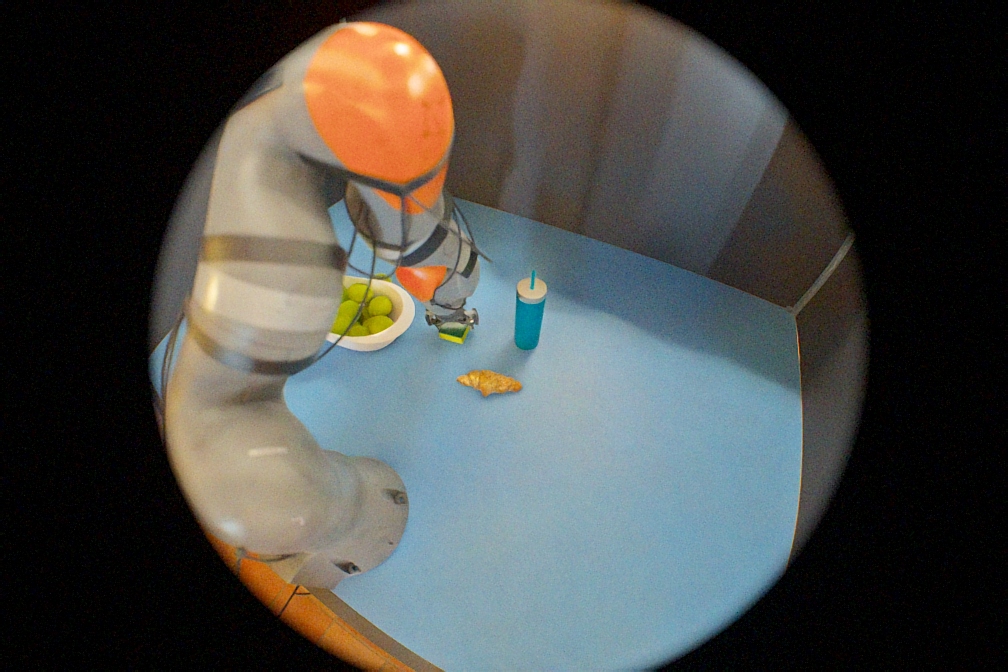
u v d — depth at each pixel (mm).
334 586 525
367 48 197
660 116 807
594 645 486
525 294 723
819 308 846
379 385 806
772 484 654
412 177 279
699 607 514
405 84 215
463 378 790
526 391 802
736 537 590
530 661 471
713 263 1037
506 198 1261
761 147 728
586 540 600
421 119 236
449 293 617
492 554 584
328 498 347
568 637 496
